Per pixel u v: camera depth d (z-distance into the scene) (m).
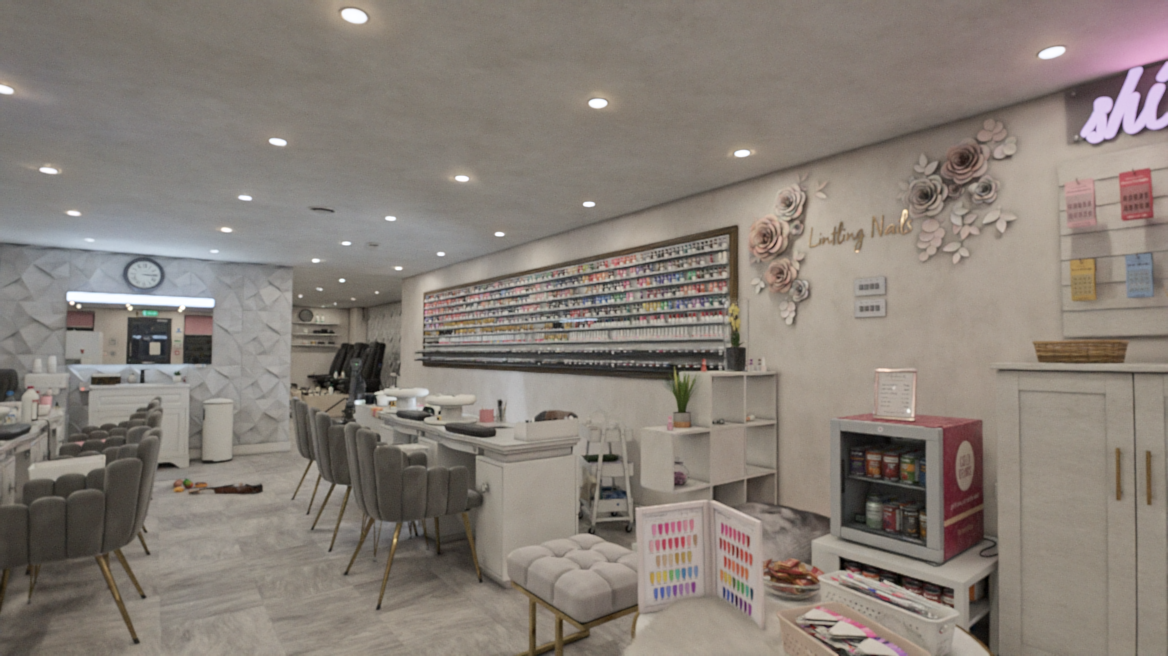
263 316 6.880
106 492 2.292
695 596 1.625
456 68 2.136
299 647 2.337
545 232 5.066
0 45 1.920
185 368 6.385
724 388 3.202
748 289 3.472
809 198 3.161
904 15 1.771
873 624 1.338
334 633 2.462
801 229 3.176
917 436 2.125
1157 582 1.710
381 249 5.917
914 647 1.227
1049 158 2.293
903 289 2.747
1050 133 2.292
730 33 1.891
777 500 3.268
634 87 2.288
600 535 3.851
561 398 5.008
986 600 2.200
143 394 5.747
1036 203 2.326
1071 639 1.880
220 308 6.620
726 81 2.230
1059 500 1.924
